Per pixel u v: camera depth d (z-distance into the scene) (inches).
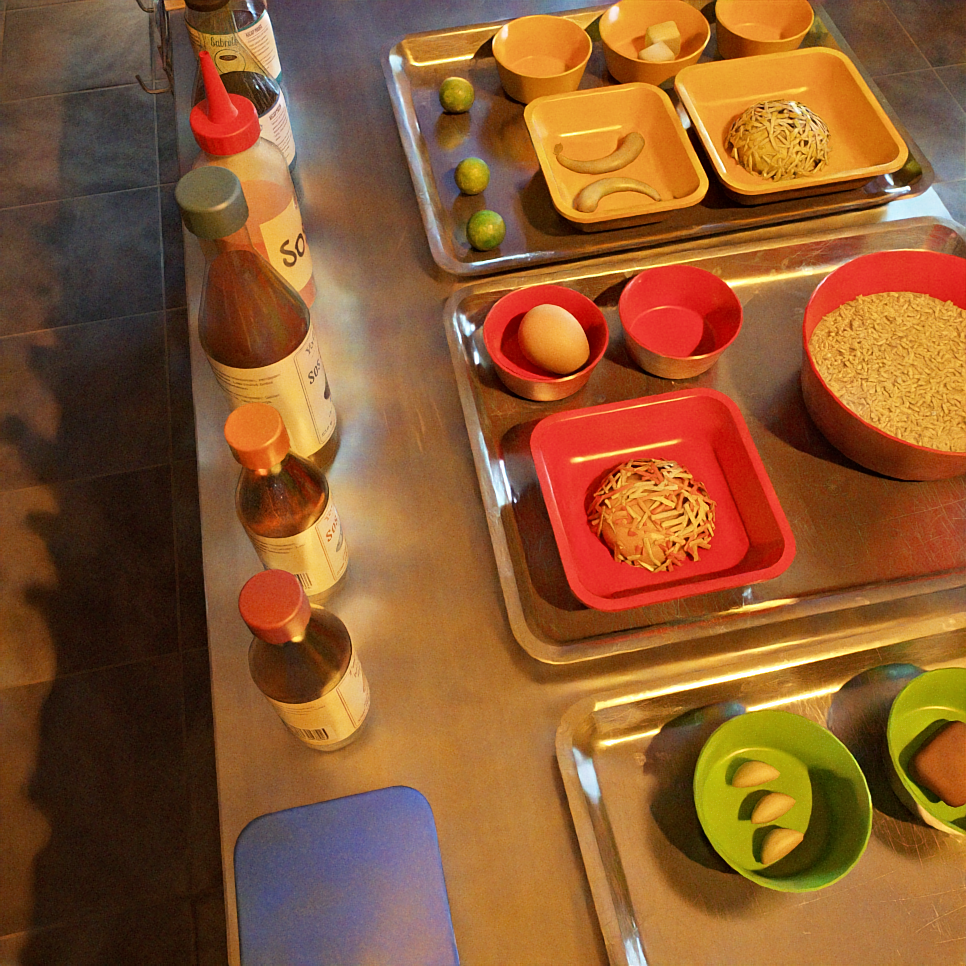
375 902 16.36
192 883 48.22
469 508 23.52
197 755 51.56
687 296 26.18
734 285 27.08
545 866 19.21
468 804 19.85
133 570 57.36
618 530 22.15
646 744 20.41
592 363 23.88
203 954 46.54
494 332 25.17
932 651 21.11
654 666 21.37
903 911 18.66
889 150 28.34
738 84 30.54
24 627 55.52
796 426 24.62
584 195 28.18
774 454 24.18
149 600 56.33
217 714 20.90
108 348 66.26
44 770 51.23
